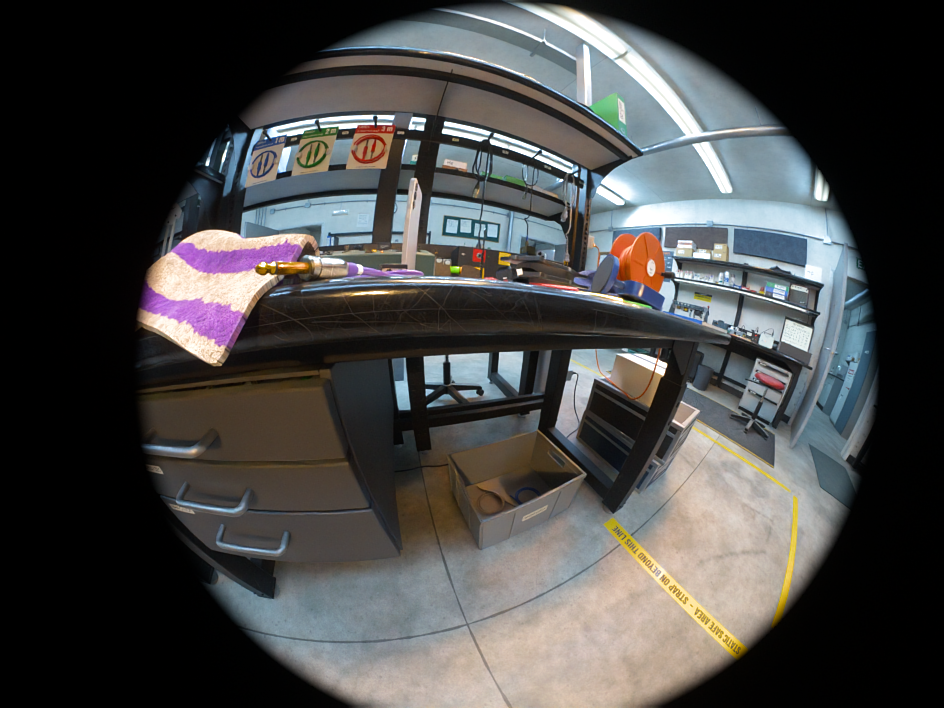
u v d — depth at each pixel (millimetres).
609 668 176
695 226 2142
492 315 113
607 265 286
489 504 748
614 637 265
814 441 843
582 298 136
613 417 947
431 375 1843
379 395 397
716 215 1771
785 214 831
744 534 439
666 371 517
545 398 1082
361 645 188
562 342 242
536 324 127
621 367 923
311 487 146
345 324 83
